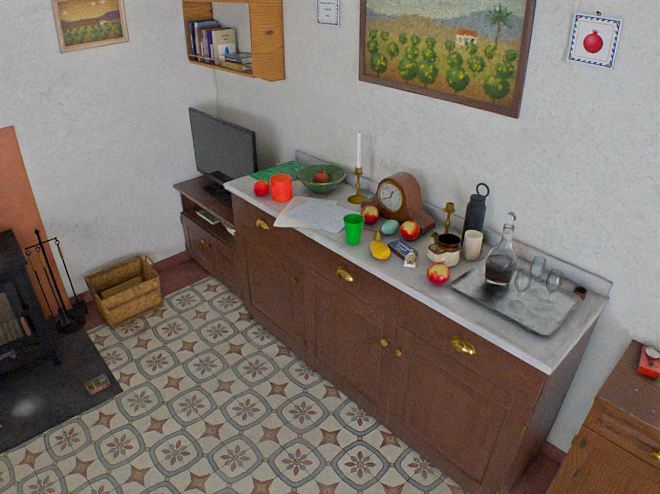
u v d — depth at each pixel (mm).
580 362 1736
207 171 3056
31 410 2213
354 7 1973
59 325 2778
